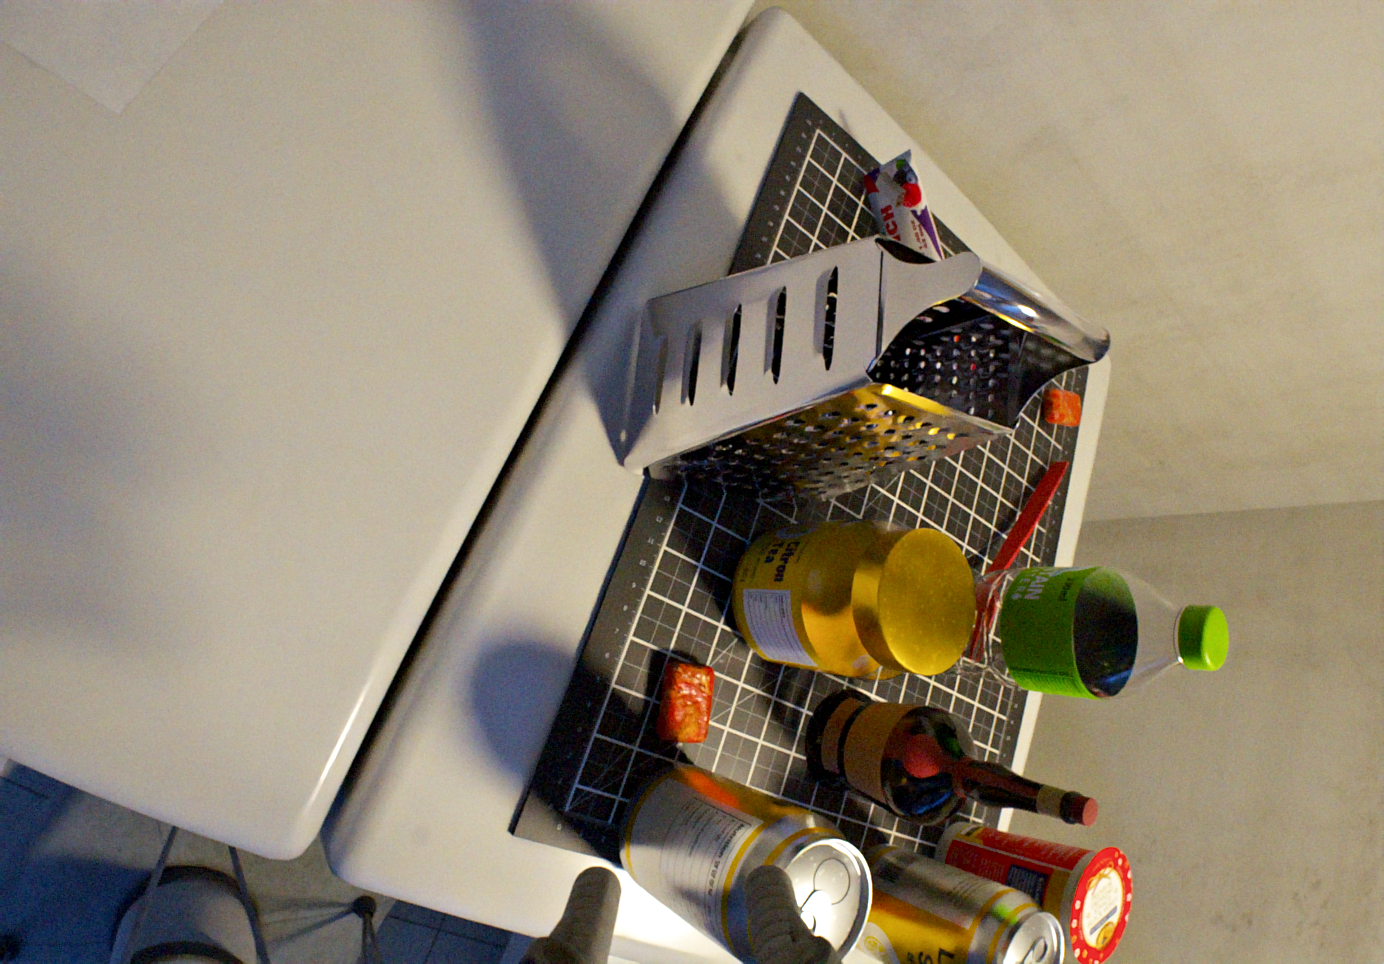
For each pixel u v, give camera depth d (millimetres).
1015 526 553
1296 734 824
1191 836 865
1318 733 804
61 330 262
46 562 254
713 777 350
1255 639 920
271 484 301
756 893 189
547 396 399
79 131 268
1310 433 821
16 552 249
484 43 368
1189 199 629
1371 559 843
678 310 373
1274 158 556
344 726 308
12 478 250
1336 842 730
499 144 368
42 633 251
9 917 706
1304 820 770
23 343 254
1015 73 594
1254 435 869
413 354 337
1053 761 1068
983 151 678
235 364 297
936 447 354
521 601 354
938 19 578
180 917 705
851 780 404
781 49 481
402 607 326
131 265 277
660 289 413
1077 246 733
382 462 326
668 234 420
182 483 283
